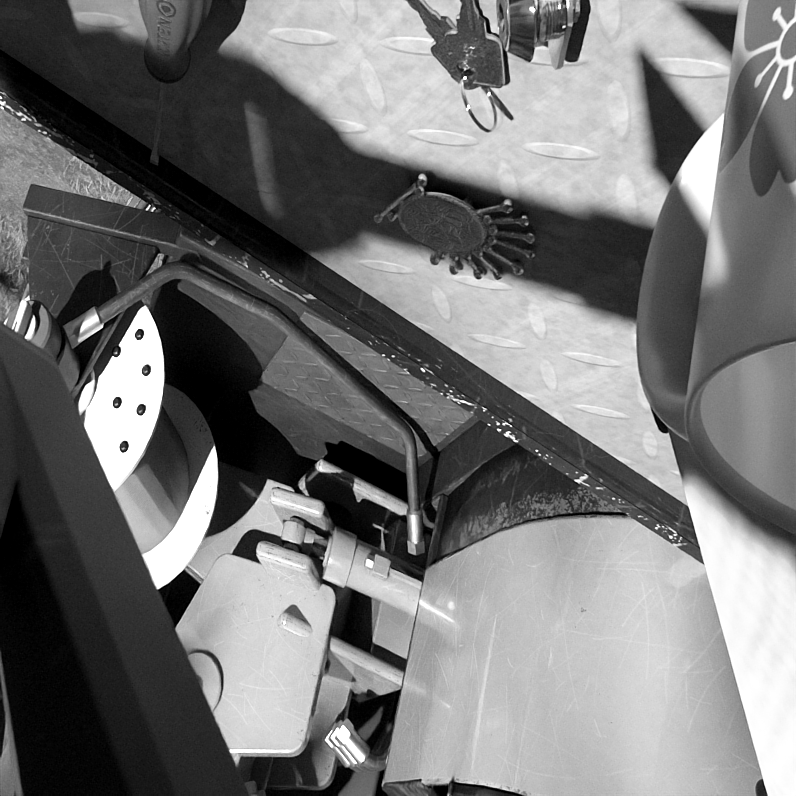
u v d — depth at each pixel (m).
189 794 0.077
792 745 0.367
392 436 2.017
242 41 0.455
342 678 2.110
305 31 0.436
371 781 2.360
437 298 0.554
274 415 2.151
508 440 1.734
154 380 1.755
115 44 0.487
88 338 1.753
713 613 1.359
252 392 2.104
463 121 0.443
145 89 0.506
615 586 1.433
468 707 1.576
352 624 2.165
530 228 0.482
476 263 0.518
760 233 0.247
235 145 0.514
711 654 1.342
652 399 0.329
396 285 0.559
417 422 1.934
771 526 0.382
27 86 0.525
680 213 0.354
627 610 1.411
